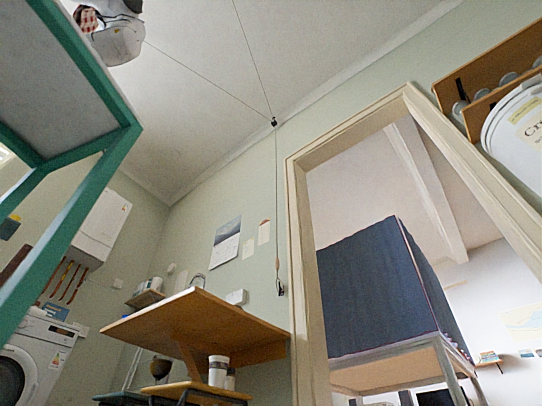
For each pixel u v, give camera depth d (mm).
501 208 952
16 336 1335
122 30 764
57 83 568
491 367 3347
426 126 1501
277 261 1553
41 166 697
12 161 2175
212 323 1138
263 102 2627
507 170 1028
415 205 3583
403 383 2245
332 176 3260
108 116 631
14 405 1209
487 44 1494
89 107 612
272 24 2121
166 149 3003
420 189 3324
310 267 1520
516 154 757
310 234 1731
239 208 2297
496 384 3230
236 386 1295
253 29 2148
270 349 1276
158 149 3001
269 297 1510
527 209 883
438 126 1378
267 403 1138
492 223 3860
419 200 3516
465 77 1249
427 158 2840
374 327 1627
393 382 2208
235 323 1133
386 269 1795
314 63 2353
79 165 2691
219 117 2738
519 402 3034
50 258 367
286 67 2382
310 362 1128
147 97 2561
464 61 1540
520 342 3302
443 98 1331
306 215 1821
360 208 3631
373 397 4048
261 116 2736
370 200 3525
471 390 3347
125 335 1295
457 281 4222
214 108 2666
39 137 666
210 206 2700
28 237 2042
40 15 453
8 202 608
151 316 1107
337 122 2080
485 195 1034
